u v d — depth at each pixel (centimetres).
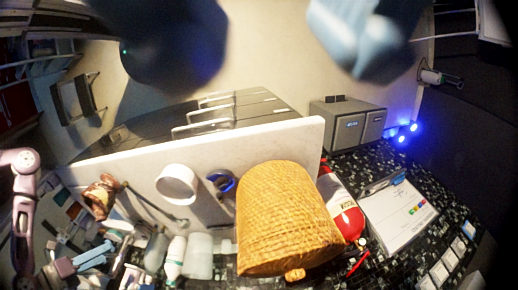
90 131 109.9
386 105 115.5
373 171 68.3
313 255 14.0
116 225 47.2
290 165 28.0
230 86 103.9
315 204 19.8
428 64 82.9
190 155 28.5
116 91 95.2
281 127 26.8
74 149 119.0
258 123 37.5
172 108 84.4
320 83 104.9
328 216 18.3
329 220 17.4
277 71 100.0
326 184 53.5
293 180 24.3
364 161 77.9
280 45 90.4
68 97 86.5
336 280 30.2
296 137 27.8
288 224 16.6
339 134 78.5
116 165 29.0
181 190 32.6
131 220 41.9
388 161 70.2
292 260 14.2
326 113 86.6
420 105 104.5
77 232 124.3
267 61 96.1
